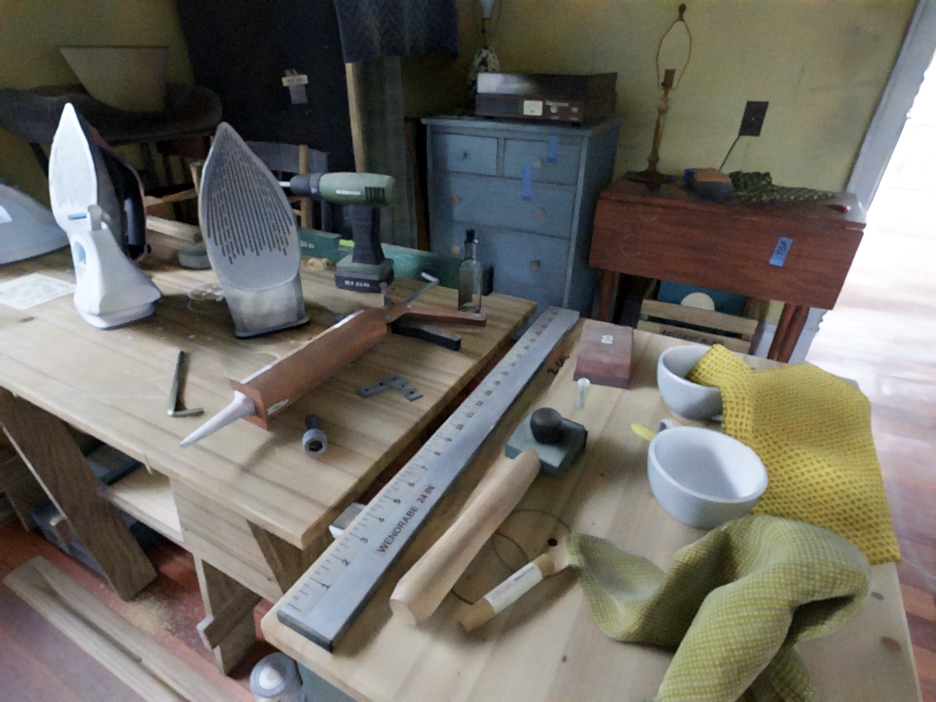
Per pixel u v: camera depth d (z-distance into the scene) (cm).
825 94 173.4
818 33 167.3
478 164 193.2
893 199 465.1
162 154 199.3
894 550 43.6
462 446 53.4
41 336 75.9
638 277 233.4
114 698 107.2
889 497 156.0
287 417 59.5
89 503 117.5
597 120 187.6
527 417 54.2
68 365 69.0
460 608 39.3
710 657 30.3
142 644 116.0
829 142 178.7
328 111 177.0
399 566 42.5
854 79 168.2
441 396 63.2
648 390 64.4
